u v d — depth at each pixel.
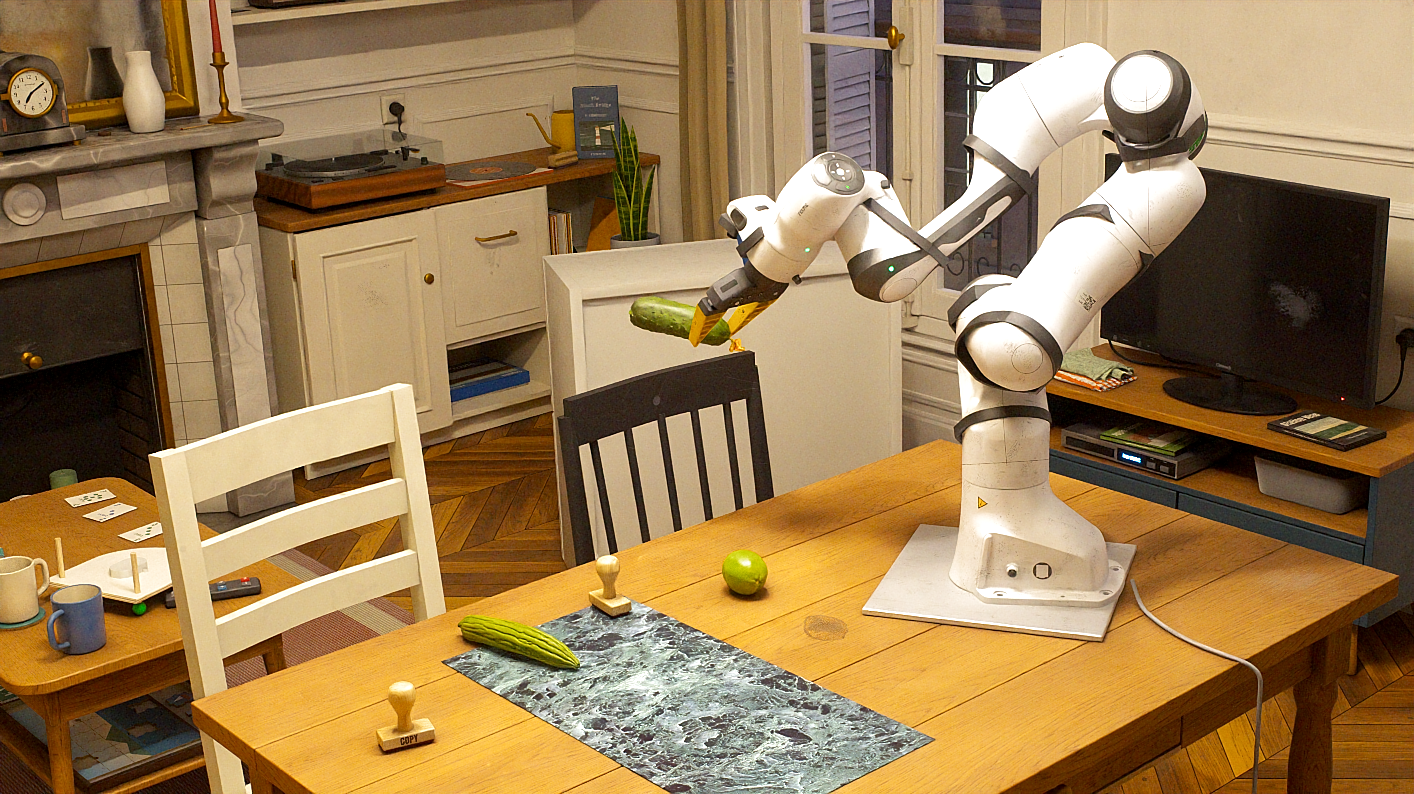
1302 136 3.924
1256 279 3.829
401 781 1.944
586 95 5.537
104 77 4.502
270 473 2.517
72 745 3.291
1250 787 3.317
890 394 4.207
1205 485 3.909
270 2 4.938
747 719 2.046
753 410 3.021
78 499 3.736
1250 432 3.757
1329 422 3.756
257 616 2.505
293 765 1.987
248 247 4.699
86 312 4.621
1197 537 2.505
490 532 4.663
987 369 2.187
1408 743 3.448
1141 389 4.061
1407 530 3.670
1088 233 2.206
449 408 5.257
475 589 4.316
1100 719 2.017
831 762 1.945
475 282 5.246
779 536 2.566
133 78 4.410
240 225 4.677
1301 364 3.777
